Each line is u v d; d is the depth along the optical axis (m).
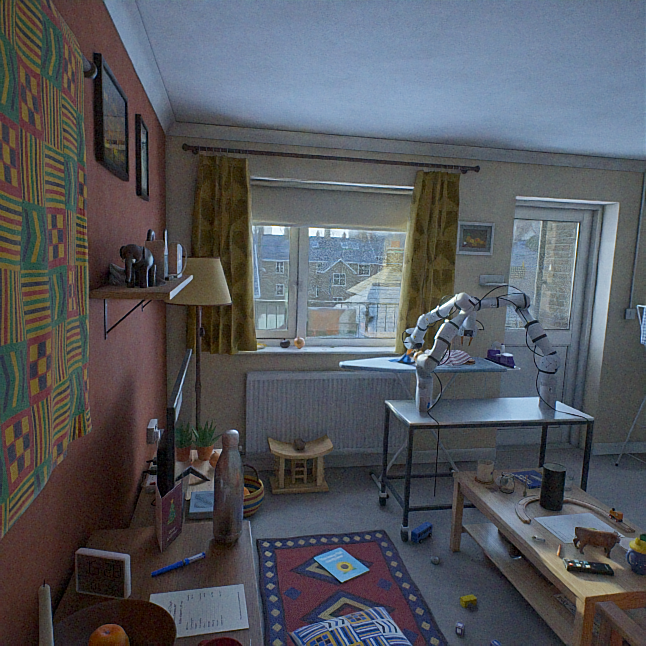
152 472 2.411
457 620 2.277
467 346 3.980
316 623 2.087
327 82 2.451
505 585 2.536
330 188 3.630
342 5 1.696
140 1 1.717
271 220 3.614
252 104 2.856
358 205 3.719
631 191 4.069
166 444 1.710
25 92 0.738
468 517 3.196
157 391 3.045
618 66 2.129
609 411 4.317
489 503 2.446
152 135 2.731
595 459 4.229
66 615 1.095
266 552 2.726
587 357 4.401
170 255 2.292
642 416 4.389
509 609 2.361
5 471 0.672
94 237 1.494
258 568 2.602
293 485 3.475
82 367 1.043
